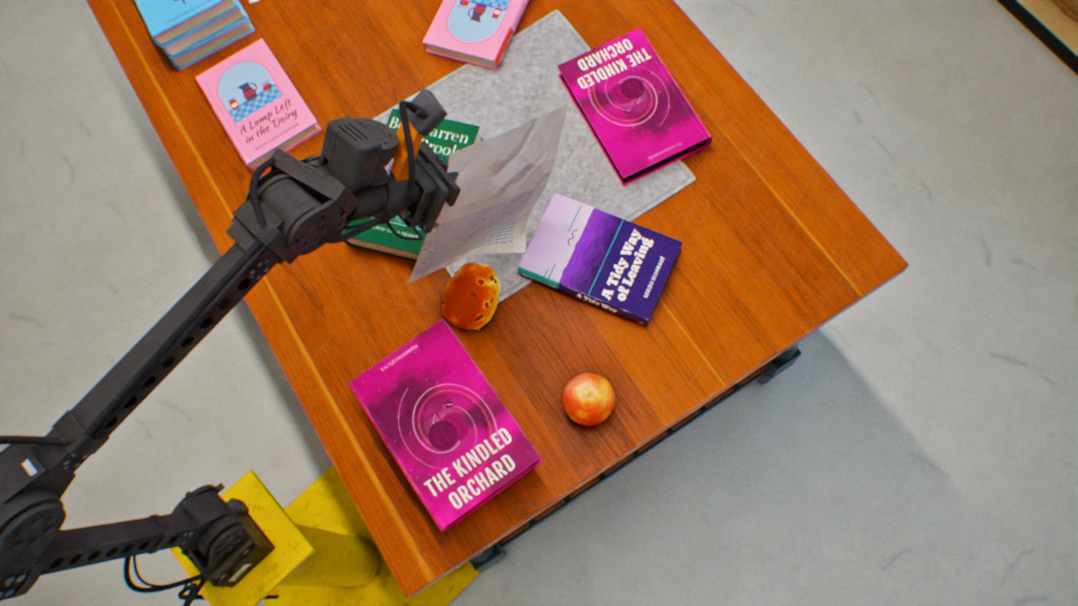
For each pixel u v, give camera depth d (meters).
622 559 1.864
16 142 2.400
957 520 1.827
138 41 1.518
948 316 1.982
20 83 2.471
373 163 0.858
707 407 1.776
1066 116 2.128
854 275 1.246
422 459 1.090
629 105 1.340
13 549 0.780
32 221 2.305
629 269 1.247
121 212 2.288
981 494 1.841
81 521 2.006
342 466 1.219
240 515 1.284
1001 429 1.883
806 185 1.302
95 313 2.191
